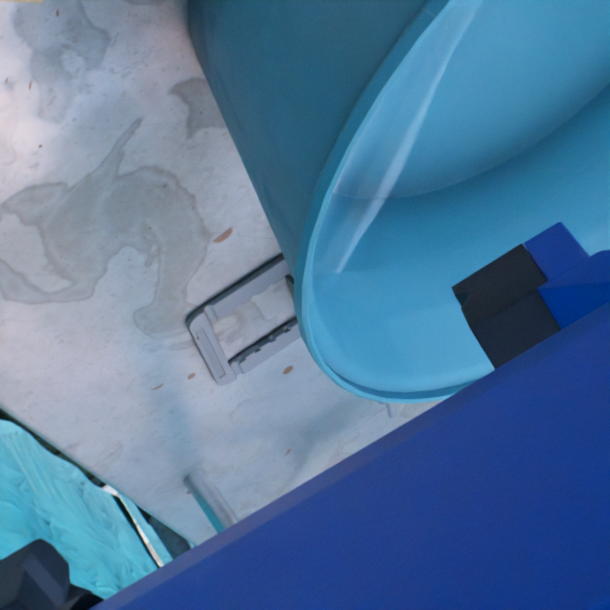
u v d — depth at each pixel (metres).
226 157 0.711
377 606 0.087
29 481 2.076
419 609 0.084
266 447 0.999
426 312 0.702
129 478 0.907
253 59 0.536
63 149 0.628
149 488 0.936
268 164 0.542
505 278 0.148
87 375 0.784
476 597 0.082
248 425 0.956
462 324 0.712
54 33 0.569
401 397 0.656
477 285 0.150
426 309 0.703
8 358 0.723
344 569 0.093
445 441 0.101
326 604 0.091
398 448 0.104
